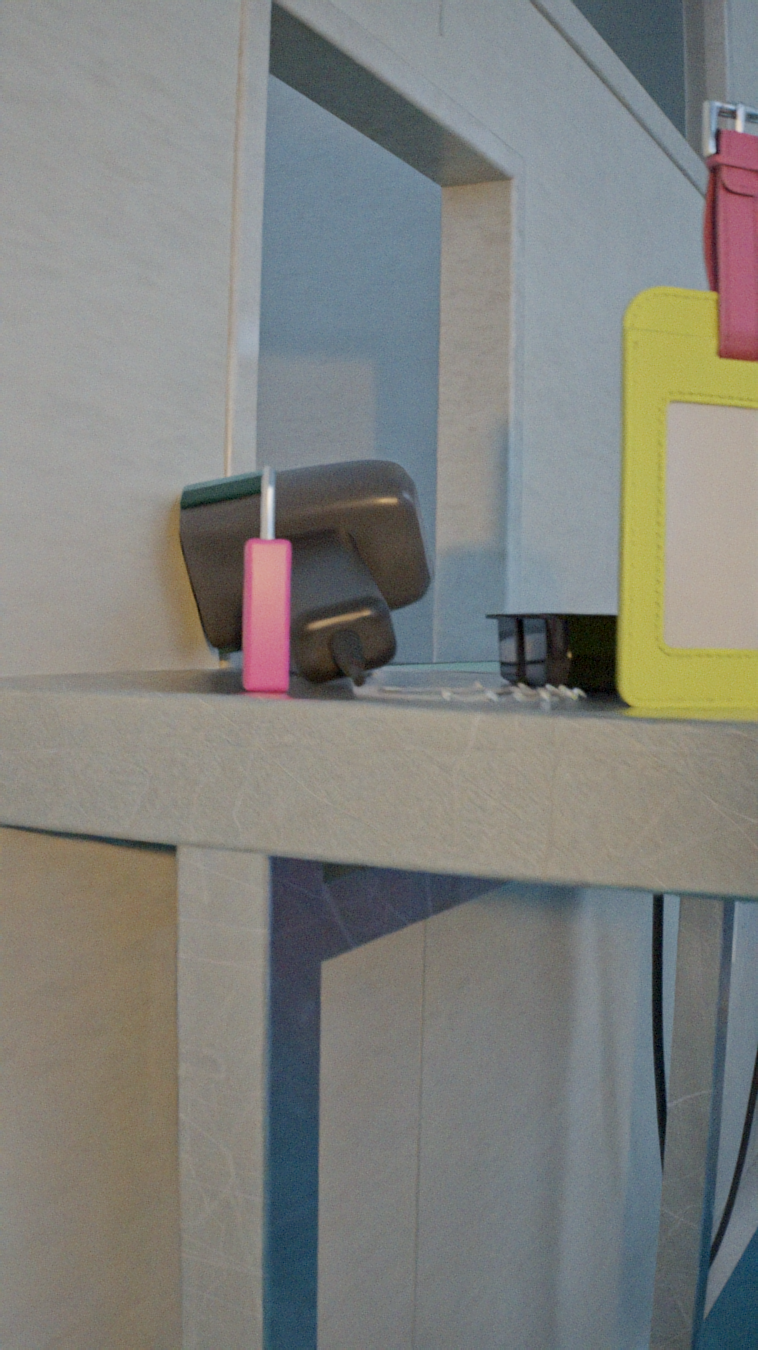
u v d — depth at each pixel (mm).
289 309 2109
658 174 1288
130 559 585
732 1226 1757
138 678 507
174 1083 625
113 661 577
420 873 570
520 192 956
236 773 401
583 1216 1196
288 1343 476
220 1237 470
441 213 972
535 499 1009
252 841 399
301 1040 478
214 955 466
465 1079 934
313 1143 488
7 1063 523
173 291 602
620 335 1184
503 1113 1003
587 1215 1207
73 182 536
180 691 420
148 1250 608
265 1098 460
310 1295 490
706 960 1079
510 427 955
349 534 579
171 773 411
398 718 378
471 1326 969
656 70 1839
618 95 1163
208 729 405
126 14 558
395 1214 843
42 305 525
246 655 424
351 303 2061
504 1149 1009
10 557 517
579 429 1092
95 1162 573
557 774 358
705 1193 1083
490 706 375
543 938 1061
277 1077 464
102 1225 577
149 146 579
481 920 947
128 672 562
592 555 1130
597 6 1872
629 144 1203
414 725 376
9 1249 523
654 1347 1102
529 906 1030
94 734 423
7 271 506
